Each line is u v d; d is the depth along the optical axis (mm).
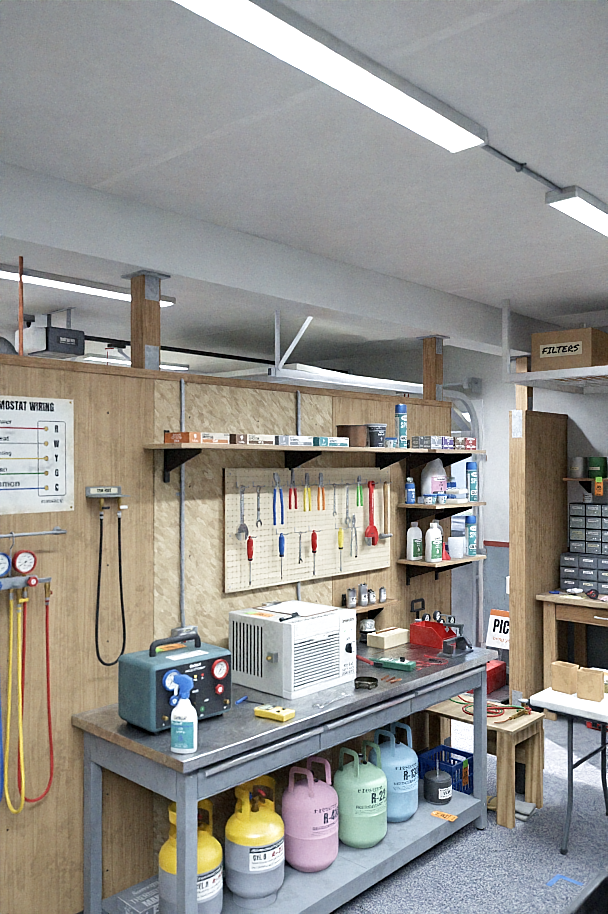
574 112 2313
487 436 6587
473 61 2020
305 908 2939
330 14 1809
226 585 3463
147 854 3180
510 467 5659
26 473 2797
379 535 4230
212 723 2827
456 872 3500
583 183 2899
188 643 3008
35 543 2824
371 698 3168
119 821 3082
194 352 6171
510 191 2985
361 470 4169
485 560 6596
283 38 1827
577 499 6048
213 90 2177
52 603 2873
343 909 3209
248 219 3328
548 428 5862
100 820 2935
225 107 2281
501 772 3950
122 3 1766
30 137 2492
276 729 2767
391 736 3649
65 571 2912
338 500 4029
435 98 2219
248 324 5839
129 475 3121
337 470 4024
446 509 4682
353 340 6596
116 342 5642
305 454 3686
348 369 7559
